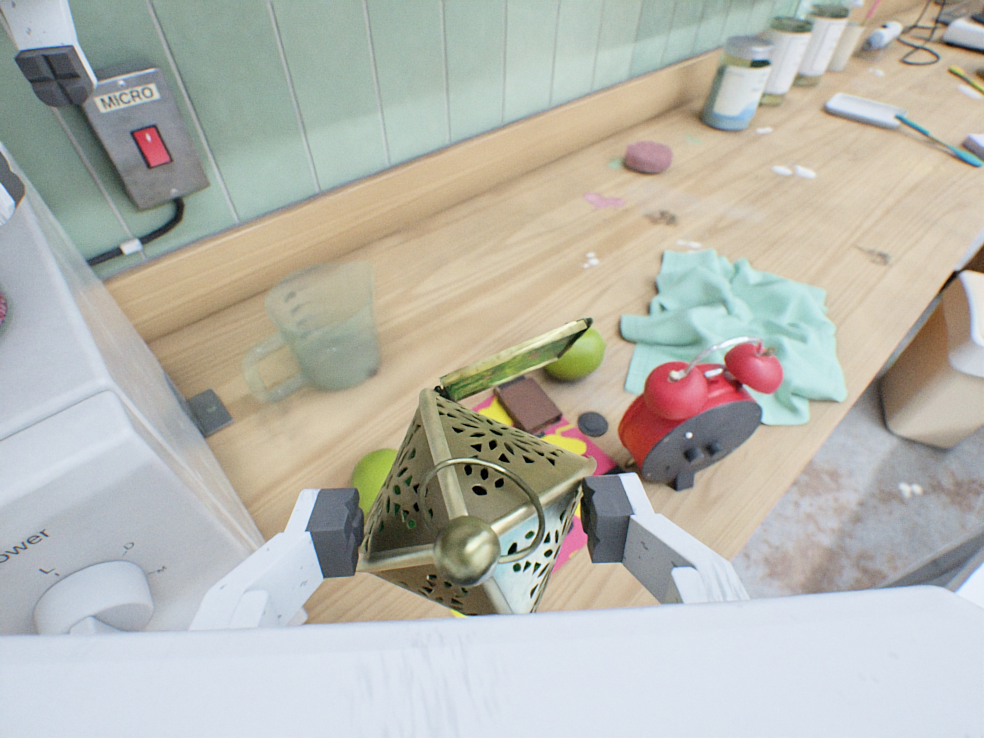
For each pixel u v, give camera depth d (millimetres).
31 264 249
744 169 892
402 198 720
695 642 84
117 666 82
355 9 545
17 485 168
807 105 1104
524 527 121
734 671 80
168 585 245
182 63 468
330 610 391
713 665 80
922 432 1540
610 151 934
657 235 746
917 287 669
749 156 927
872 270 693
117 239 516
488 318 620
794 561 1322
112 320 349
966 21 1418
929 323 1516
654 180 860
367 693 78
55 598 194
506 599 123
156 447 210
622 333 604
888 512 1416
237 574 108
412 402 531
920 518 1403
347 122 615
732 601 92
